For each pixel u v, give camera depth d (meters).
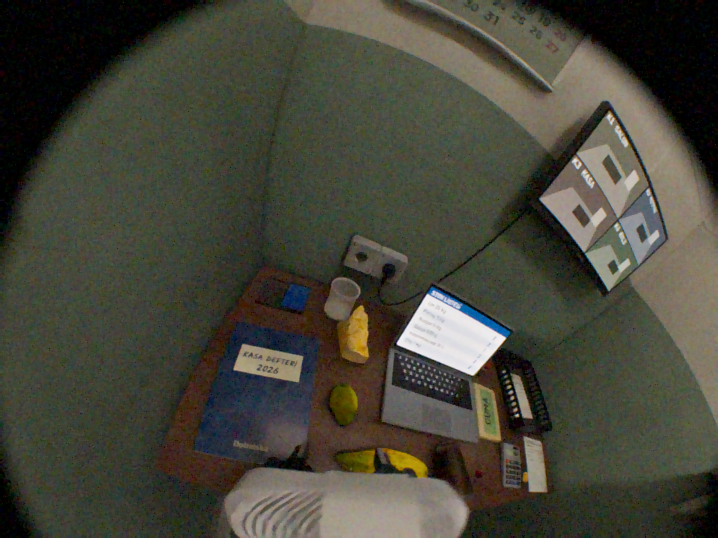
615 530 0.286
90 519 0.095
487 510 0.829
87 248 0.091
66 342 0.090
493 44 0.116
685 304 0.239
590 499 0.426
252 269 0.568
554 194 0.298
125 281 0.156
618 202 0.241
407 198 0.434
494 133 0.274
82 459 0.107
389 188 0.419
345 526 0.051
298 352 0.468
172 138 0.122
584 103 0.140
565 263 0.476
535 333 0.747
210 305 0.395
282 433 0.362
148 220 0.156
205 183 0.223
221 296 0.434
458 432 0.529
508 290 0.606
